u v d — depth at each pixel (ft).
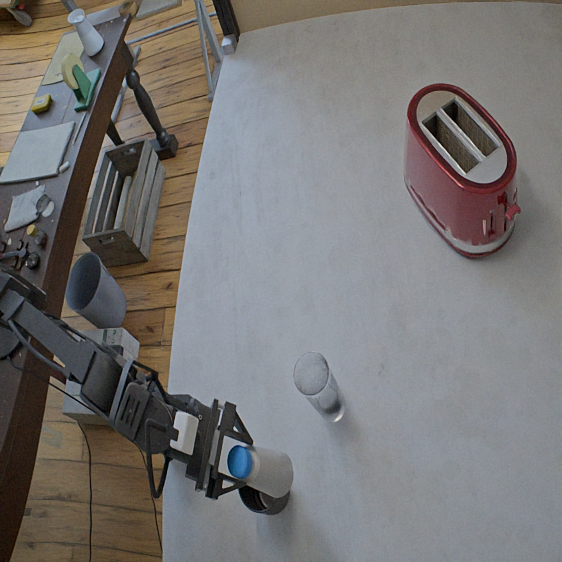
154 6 6.518
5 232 4.344
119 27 5.528
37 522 5.390
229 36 4.239
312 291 3.375
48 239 4.273
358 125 3.875
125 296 6.627
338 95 4.004
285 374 3.172
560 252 3.425
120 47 5.475
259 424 3.055
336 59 4.167
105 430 5.894
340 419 3.061
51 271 4.295
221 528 2.811
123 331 5.902
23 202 4.465
